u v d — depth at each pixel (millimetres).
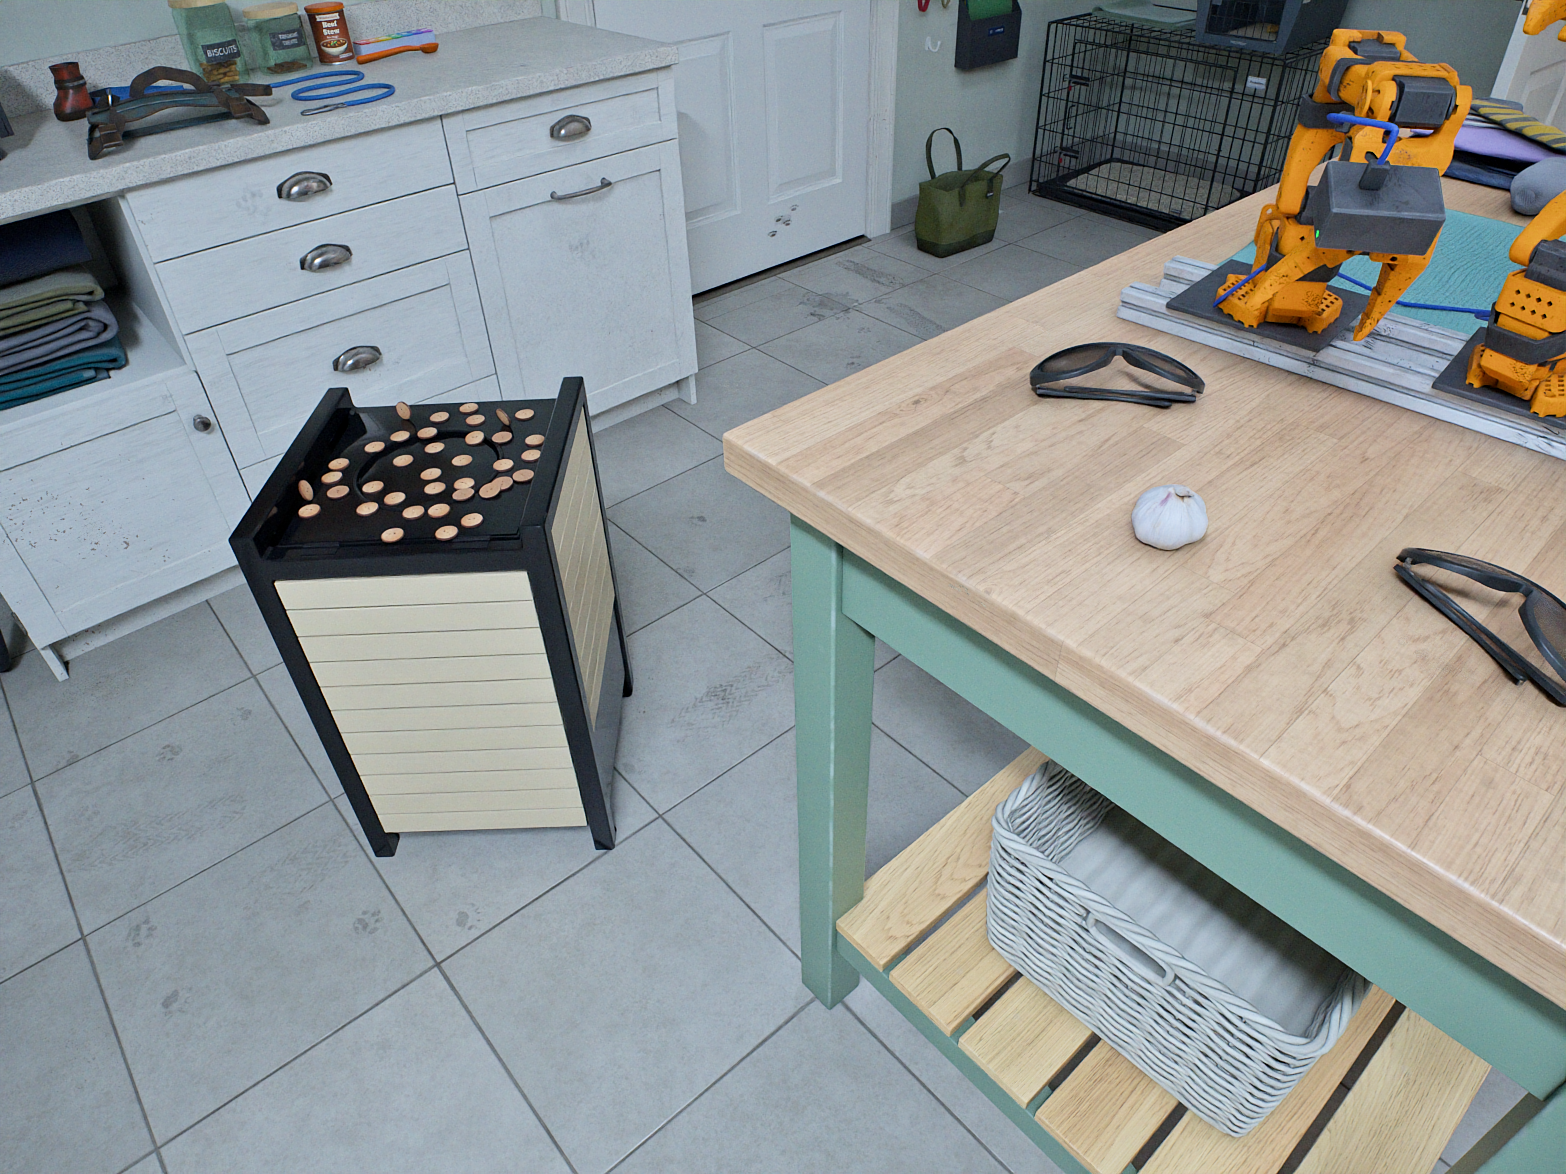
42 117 1868
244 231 1765
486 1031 1364
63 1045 1353
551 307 2271
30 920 1510
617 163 2201
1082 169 4129
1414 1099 1045
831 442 833
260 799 1691
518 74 1961
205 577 2013
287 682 1915
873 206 3588
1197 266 1036
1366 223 595
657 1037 1352
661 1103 1283
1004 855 1069
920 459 809
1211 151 3961
